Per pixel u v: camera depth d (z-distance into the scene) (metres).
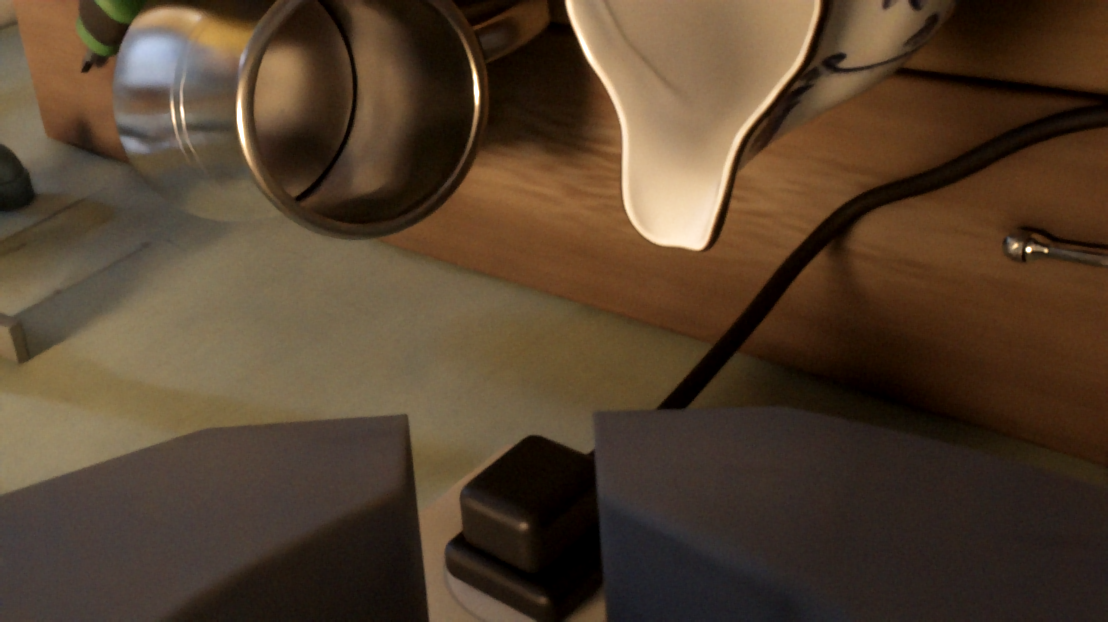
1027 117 0.367
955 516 0.052
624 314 0.510
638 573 0.058
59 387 0.556
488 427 0.474
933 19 0.287
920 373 0.424
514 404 0.483
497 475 0.345
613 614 0.062
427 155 0.462
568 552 0.344
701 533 0.052
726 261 0.463
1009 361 0.400
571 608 0.337
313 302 0.576
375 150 0.507
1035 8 0.354
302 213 0.429
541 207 0.519
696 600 0.053
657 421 0.078
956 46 0.373
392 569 0.063
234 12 0.473
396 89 0.498
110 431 0.520
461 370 0.508
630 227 0.489
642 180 0.313
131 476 0.075
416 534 0.080
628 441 0.072
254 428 0.087
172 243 0.653
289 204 0.427
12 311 0.624
